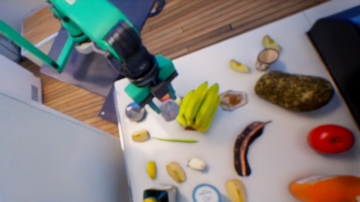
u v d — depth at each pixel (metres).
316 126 0.506
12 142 0.386
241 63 0.603
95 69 0.935
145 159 0.700
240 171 0.546
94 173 0.658
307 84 0.462
